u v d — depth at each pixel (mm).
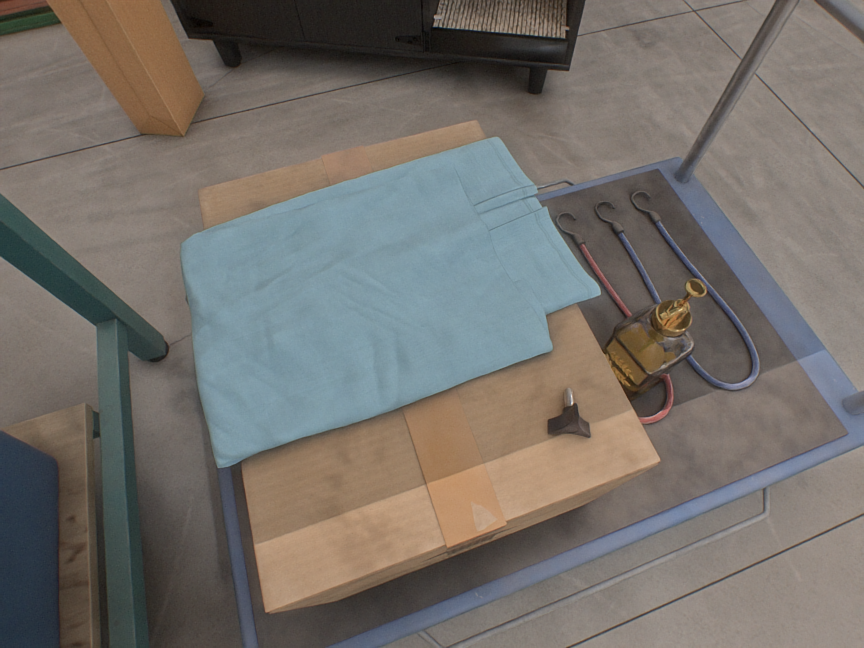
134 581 593
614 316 733
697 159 812
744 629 700
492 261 480
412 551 369
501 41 1077
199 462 804
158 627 698
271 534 374
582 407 421
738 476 628
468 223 490
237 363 417
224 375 412
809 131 1165
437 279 466
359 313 438
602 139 1144
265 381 416
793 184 1085
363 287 450
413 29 1079
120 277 966
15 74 1245
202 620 702
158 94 1040
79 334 909
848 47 1311
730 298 748
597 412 419
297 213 492
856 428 661
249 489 389
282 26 1112
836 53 1299
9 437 554
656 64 1269
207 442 819
